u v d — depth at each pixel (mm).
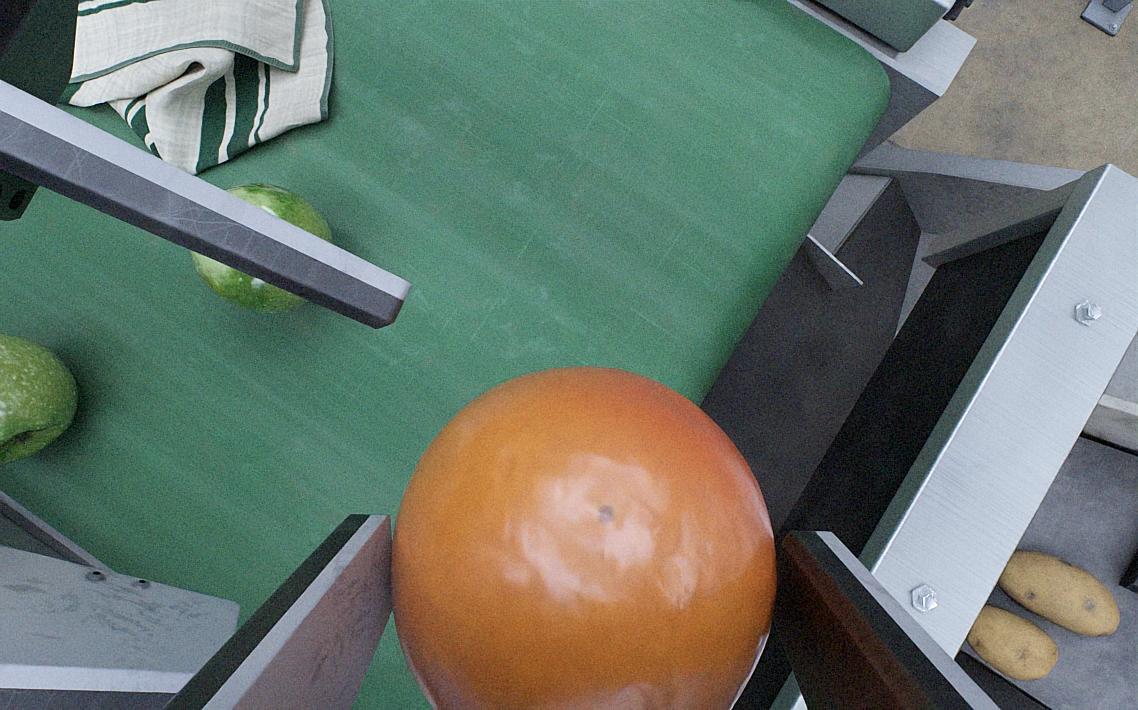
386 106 375
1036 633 609
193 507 349
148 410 354
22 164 61
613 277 364
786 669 297
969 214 665
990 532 266
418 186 369
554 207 369
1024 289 285
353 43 379
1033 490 268
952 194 652
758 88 377
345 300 81
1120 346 275
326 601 76
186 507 349
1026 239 331
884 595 79
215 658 63
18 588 79
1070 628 603
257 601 343
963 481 269
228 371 357
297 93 370
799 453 730
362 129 373
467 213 368
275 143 372
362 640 90
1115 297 278
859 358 746
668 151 373
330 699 79
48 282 362
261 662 62
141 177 66
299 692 70
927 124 1245
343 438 353
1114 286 278
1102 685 595
